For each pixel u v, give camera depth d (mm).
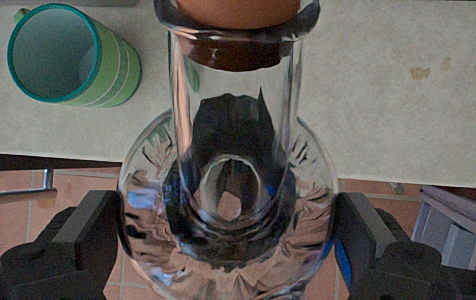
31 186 1593
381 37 534
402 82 528
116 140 574
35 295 85
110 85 503
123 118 574
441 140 520
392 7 533
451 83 521
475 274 113
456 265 1150
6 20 602
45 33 509
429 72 525
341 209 154
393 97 529
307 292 1447
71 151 582
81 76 579
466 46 520
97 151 577
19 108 594
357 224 135
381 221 135
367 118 532
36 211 1584
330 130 538
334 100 538
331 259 1441
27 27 485
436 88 523
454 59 521
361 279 94
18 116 594
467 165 515
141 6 576
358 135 533
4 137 595
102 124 577
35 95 472
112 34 509
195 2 72
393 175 526
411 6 530
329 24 543
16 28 477
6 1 572
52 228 133
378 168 528
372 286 92
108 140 575
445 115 520
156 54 571
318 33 544
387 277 95
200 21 74
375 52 534
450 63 522
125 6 560
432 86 524
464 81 519
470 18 521
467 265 1146
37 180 1588
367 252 125
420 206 1410
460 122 518
